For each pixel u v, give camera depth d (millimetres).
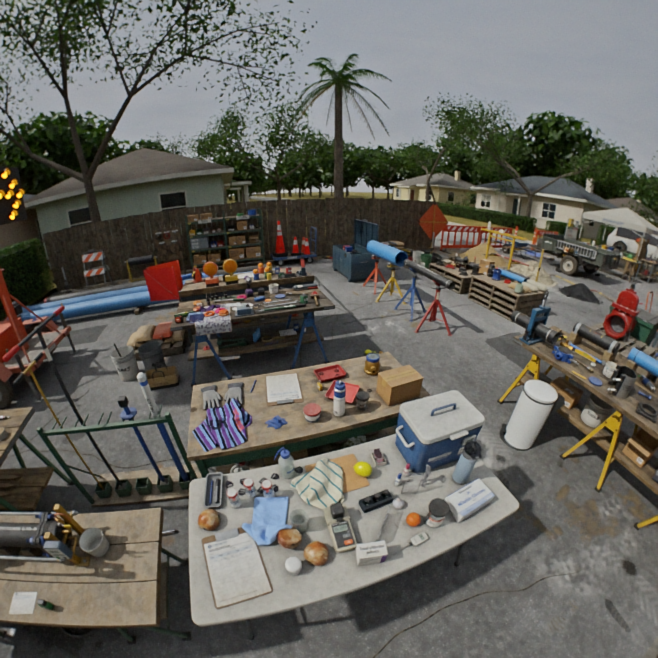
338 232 8825
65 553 781
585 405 2067
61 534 891
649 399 1504
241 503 1201
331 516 1105
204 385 1917
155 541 1096
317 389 1889
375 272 5981
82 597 769
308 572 923
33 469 1604
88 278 7048
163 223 7176
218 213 7540
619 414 1525
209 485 1274
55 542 772
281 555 985
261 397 1816
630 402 1527
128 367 3174
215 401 1744
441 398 1446
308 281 3934
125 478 1976
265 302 3324
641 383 1696
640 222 7809
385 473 1353
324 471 1331
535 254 9951
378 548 933
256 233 8105
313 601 820
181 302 3422
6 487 1387
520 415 2168
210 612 755
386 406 1724
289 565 901
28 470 1584
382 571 915
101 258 6448
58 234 6251
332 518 1093
